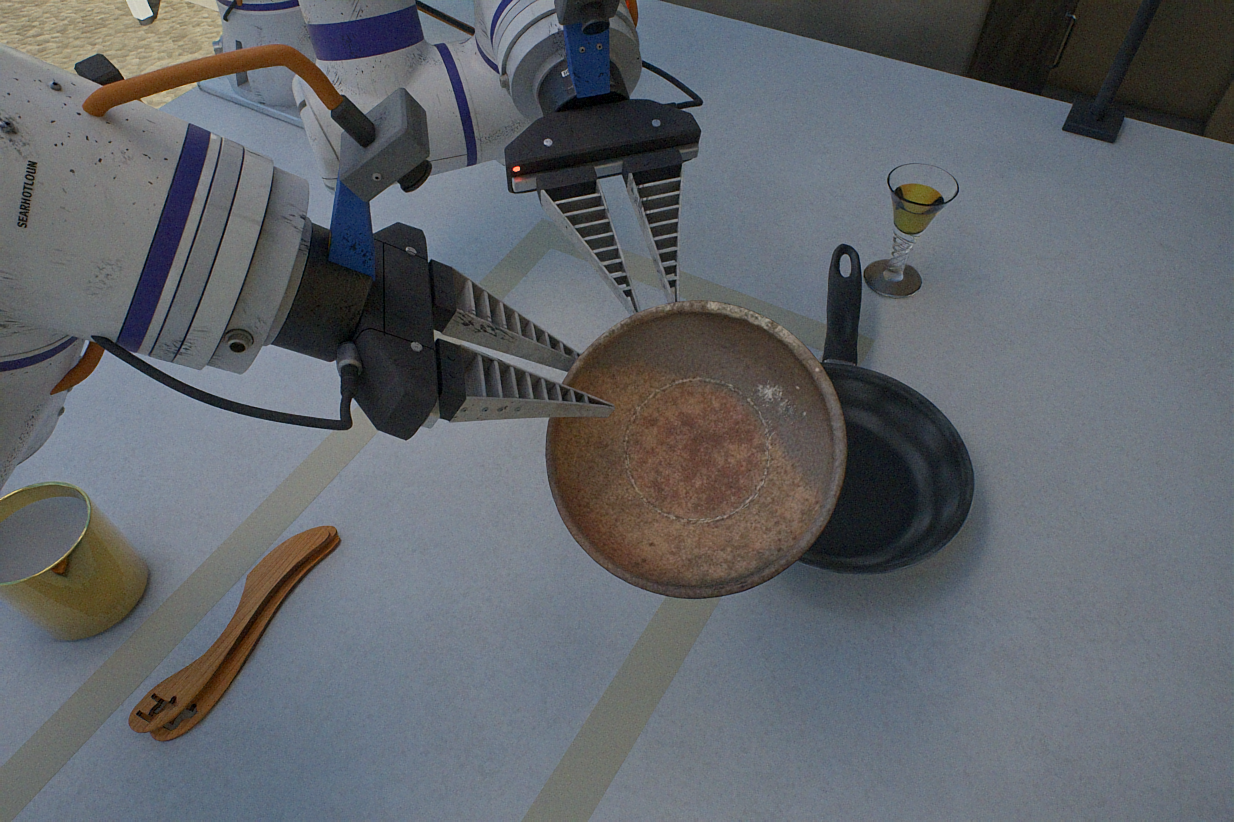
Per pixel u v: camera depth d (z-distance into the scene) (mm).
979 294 811
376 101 634
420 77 643
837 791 522
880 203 906
